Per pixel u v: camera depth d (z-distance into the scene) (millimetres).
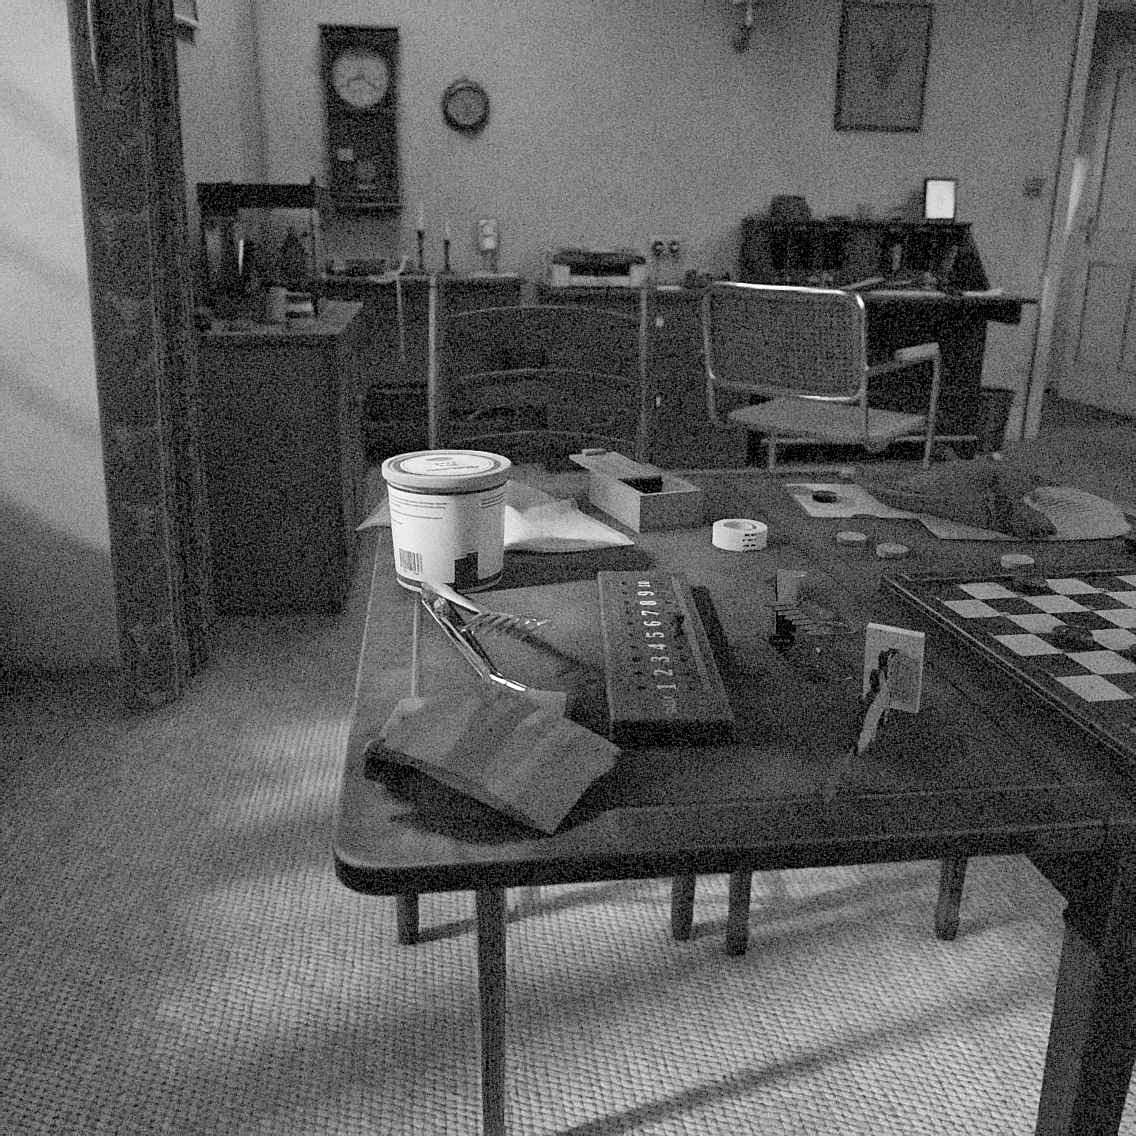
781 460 4816
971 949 1597
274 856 1810
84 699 2386
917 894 1726
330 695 2417
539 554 1067
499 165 4639
